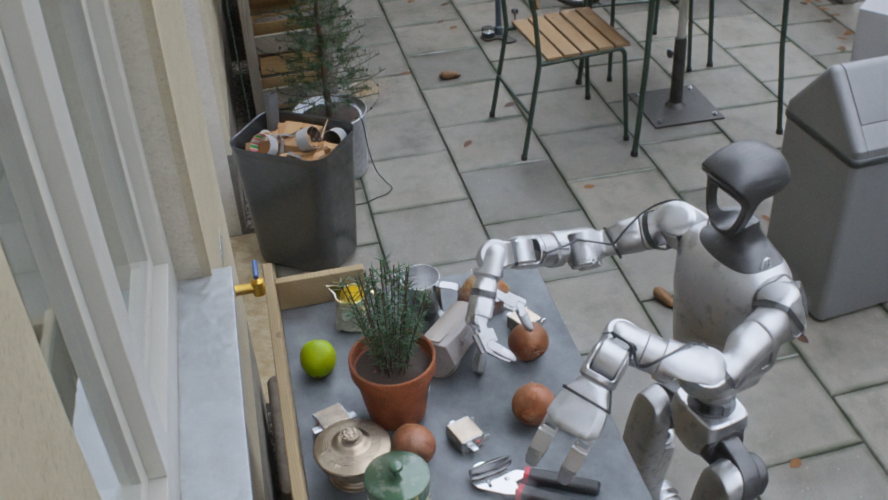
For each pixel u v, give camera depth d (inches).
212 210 85.81
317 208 129.99
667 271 134.48
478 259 67.58
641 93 153.81
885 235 117.91
